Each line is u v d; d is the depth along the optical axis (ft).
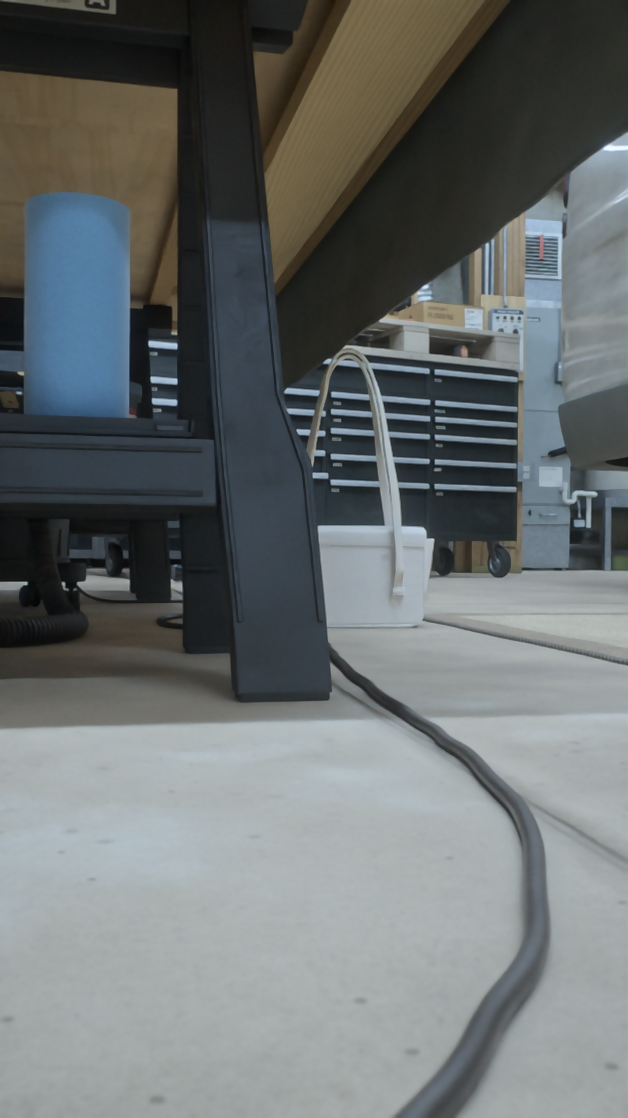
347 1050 0.945
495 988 1.009
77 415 3.282
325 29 4.185
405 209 5.669
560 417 12.211
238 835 1.643
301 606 3.139
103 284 3.314
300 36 4.477
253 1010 1.024
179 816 1.755
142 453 3.150
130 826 1.690
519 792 1.950
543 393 21.668
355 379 14.911
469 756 2.155
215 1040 0.962
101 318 3.311
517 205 3.988
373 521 15.068
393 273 5.744
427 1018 1.011
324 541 5.888
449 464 15.511
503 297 19.003
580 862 1.518
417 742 2.441
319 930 1.239
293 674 3.086
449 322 16.338
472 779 2.055
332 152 5.239
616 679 3.660
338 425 14.797
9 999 1.045
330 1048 0.948
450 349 16.924
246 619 3.094
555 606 8.287
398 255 5.692
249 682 3.053
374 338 15.894
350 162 5.372
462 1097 0.835
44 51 3.751
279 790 1.948
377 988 1.078
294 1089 0.876
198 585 4.341
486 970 1.127
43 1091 0.870
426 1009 1.030
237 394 3.251
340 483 14.700
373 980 1.098
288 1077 0.896
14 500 3.039
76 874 1.442
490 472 15.974
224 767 2.146
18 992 1.061
